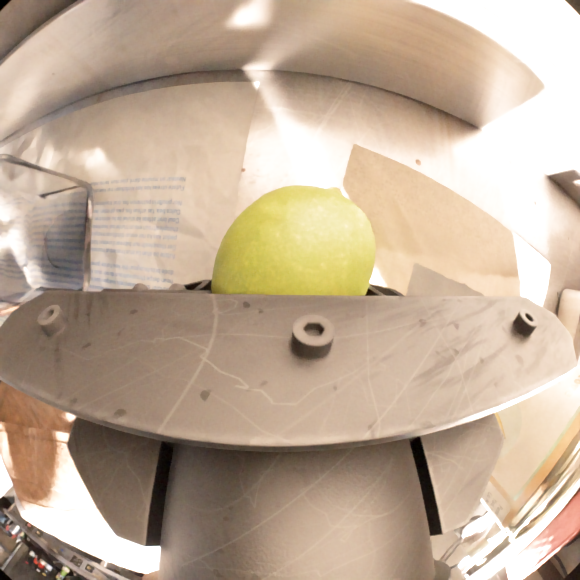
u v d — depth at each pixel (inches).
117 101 4.44
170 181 4.82
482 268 5.14
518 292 5.25
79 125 4.46
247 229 2.93
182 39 3.10
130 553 3.91
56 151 4.52
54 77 2.71
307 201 2.82
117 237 4.94
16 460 3.15
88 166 4.67
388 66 3.66
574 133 2.20
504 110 3.36
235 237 3.03
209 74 4.49
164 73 4.26
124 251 4.99
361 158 4.82
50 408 4.49
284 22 2.81
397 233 5.02
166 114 4.59
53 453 3.82
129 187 4.80
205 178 4.84
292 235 2.68
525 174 4.85
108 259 5.00
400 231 5.02
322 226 2.70
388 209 4.96
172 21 2.46
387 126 4.75
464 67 2.74
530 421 2.50
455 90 3.61
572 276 5.29
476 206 4.95
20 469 3.07
